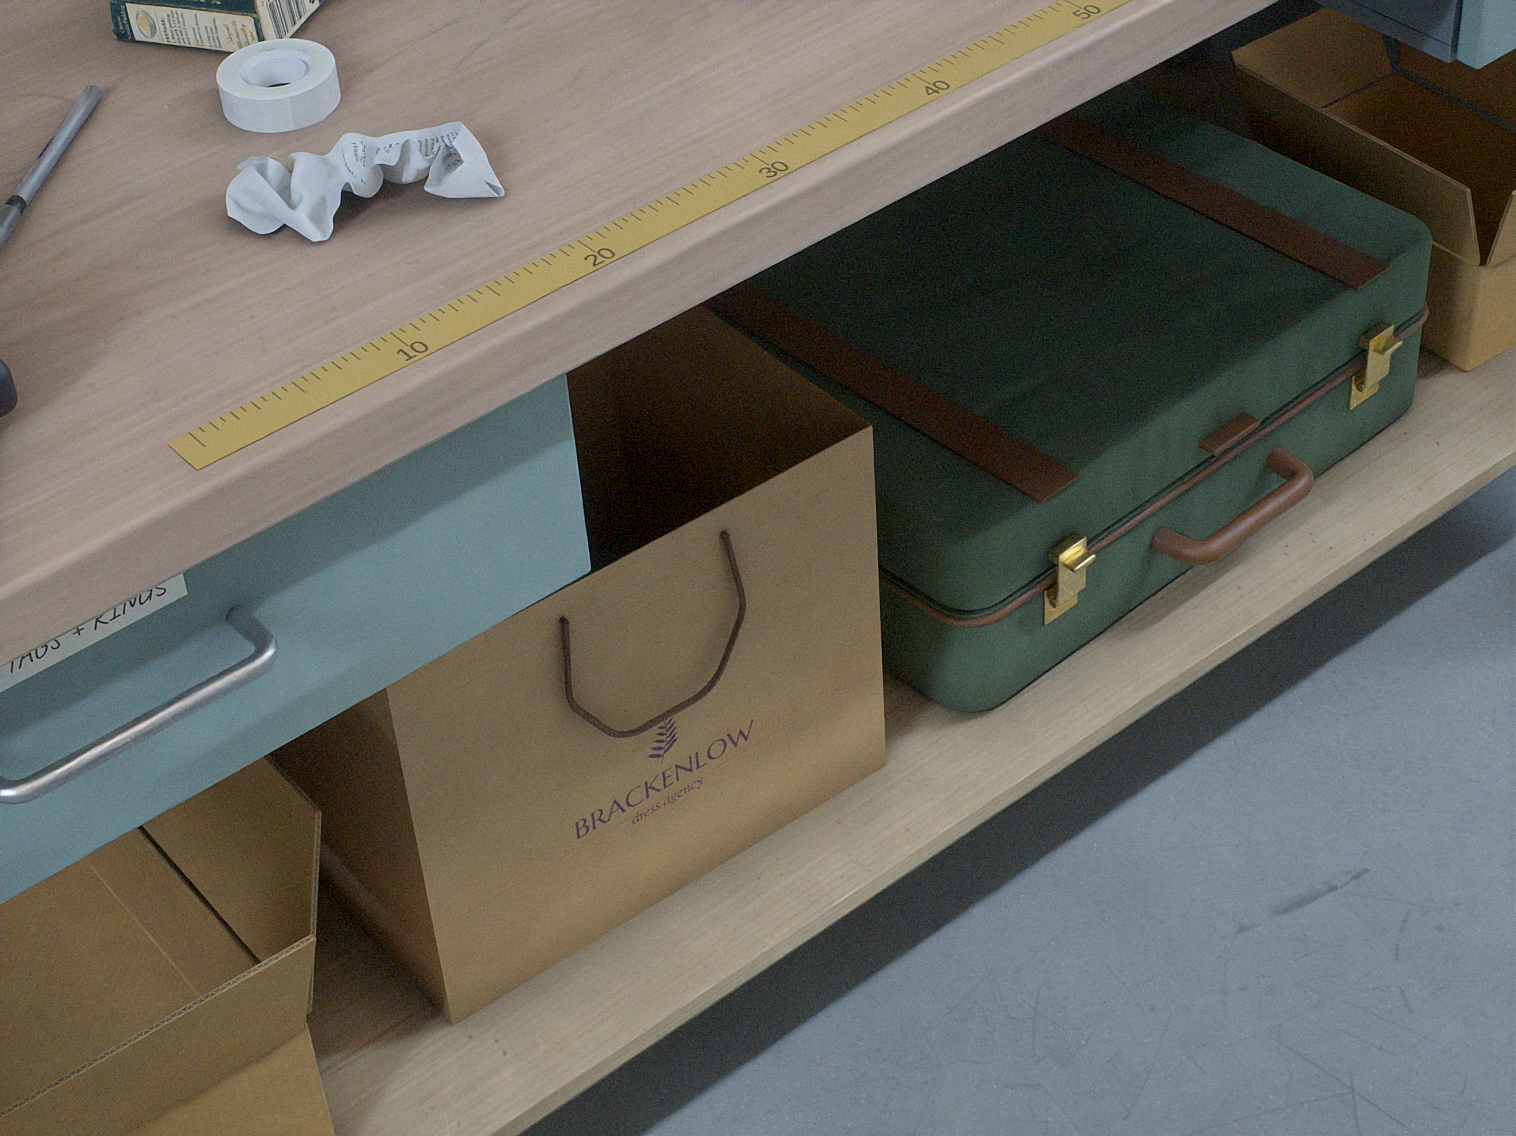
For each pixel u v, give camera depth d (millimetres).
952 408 1975
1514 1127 1950
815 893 1859
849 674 1867
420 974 1797
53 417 1163
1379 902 2115
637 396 2002
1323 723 2264
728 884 1869
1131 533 1993
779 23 1377
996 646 1937
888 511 1907
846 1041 2041
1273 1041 2019
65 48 1397
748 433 1886
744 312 2078
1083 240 2128
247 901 1651
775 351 2042
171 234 1263
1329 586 2083
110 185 1298
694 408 1935
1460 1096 1973
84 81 1371
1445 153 2404
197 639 1199
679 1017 1796
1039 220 2152
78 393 1175
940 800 1918
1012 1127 1974
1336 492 2145
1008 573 1903
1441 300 2237
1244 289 2068
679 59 1356
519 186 1278
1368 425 2168
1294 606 2063
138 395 1171
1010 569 1903
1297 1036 2022
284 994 1551
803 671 1834
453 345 1186
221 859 1666
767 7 1390
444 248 1243
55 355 1197
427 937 1748
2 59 1392
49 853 1203
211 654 1208
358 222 1262
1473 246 2165
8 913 1878
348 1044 1782
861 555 1811
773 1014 2064
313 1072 1654
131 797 1218
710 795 1838
